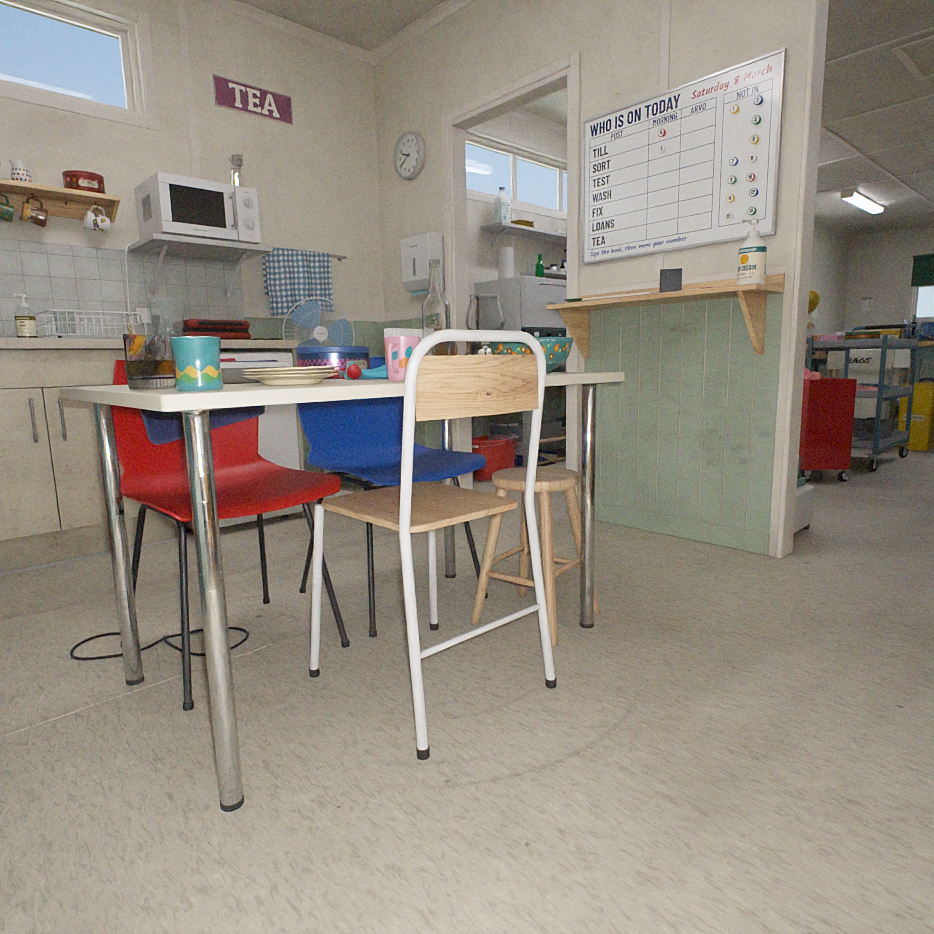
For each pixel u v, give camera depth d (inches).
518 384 51.48
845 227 365.32
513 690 57.84
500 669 61.83
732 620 72.06
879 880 36.13
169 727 53.12
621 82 102.94
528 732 51.26
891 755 47.31
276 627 72.95
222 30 125.77
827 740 49.31
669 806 42.46
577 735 50.70
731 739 49.72
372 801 43.59
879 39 146.75
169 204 108.72
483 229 178.68
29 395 91.74
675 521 105.59
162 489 64.97
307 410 79.57
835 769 45.86
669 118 97.12
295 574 91.31
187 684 55.75
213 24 124.49
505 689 58.05
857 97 179.79
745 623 71.18
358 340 155.03
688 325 99.57
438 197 139.11
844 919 33.69
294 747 49.95
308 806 43.24
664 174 98.89
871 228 369.97
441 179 137.65
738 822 40.86
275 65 133.84
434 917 34.37
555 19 110.76
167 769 47.57
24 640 70.96
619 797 43.44
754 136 87.78
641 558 95.06
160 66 118.83
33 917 34.94
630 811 42.07
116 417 64.35
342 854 38.94
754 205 89.50
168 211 108.73
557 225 201.93
